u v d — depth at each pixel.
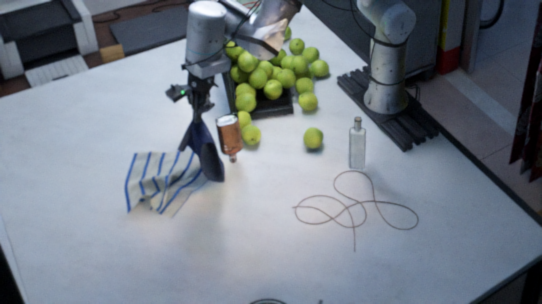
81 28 2.820
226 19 1.914
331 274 1.912
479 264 1.966
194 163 2.227
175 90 1.911
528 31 4.551
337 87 2.585
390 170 2.249
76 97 2.461
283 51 2.604
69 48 2.842
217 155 2.174
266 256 1.950
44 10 2.845
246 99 2.359
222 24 1.873
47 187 2.113
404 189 2.185
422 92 3.970
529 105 3.234
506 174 3.471
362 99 2.466
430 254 1.985
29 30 2.724
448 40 3.983
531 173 3.277
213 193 2.129
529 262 1.982
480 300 1.897
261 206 2.097
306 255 1.960
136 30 3.018
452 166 2.279
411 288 1.889
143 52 2.930
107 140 2.293
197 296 1.834
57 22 2.780
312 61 2.664
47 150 2.241
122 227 2.005
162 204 2.068
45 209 2.044
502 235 2.055
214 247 1.965
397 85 2.372
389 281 1.904
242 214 2.068
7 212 2.027
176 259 1.925
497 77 4.124
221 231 2.012
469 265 1.961
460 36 4.033
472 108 3.877
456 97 3.949
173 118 2.398
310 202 2.120
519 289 2.922
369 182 2.201
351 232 2.035
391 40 2.239
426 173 2.247
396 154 2.311
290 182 2.183
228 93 2.320
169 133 2.336
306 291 1.864
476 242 2.029
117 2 3.187
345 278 1.904
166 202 2.089
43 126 2.331
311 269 1.922
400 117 2.406
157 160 2.219
